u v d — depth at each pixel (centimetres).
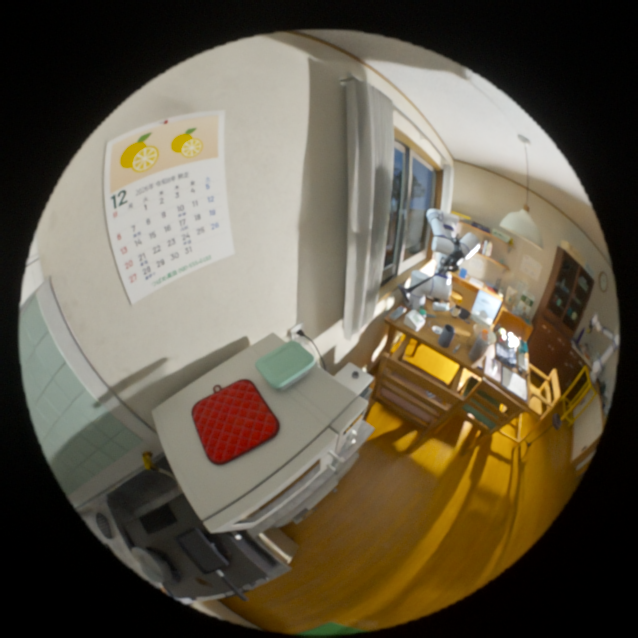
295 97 26.7
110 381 29.4
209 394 45.8
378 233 73.9
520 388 83.9
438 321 143.0
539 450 80.3
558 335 109.5
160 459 46.9
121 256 23.8
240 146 30.3
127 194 17.8
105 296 23.8
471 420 105.4
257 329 65.2
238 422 39.4
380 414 159.0
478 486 88.0
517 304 181.2
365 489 110.0
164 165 20.5
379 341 170.8
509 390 85.4
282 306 69.1
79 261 14.5
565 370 101.7
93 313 21.9
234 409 41.9
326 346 104.7
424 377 86.8
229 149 29.1
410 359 206.1
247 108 22.9
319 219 61.9
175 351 44.8
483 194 148.8
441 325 139.1
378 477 116.4
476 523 60.1
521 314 172.1
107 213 16.0
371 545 72.9
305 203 54.4
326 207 61.2
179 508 39.4
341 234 73.6
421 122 68.2
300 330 79.6
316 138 41.7
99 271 20.4
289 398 46.2
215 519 22.1
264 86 19.0
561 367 109.0
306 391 47.8
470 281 207.6
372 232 69.0
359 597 31.8
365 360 164.8
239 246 46.8
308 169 47.6
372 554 66.3
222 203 36.8
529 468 72.7
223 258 44.8
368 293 88.1
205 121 19.2
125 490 31.2
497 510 59.2
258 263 53.9
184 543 25.2
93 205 11.6
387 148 50.1
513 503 54.1
